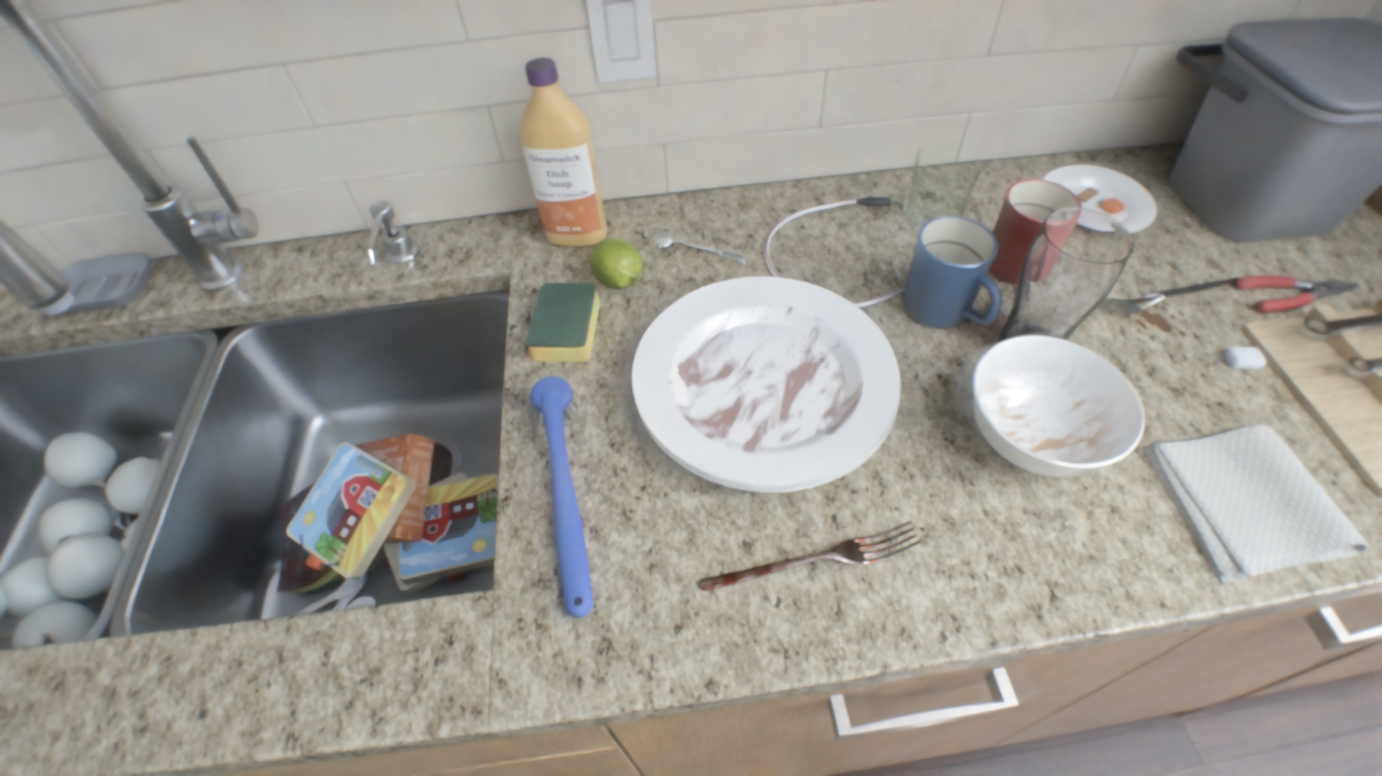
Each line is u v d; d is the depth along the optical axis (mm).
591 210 800
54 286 566
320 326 853
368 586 827
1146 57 826
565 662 532
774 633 540
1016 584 555
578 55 740
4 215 787
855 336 692
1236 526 565
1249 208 765
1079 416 635
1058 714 969
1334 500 588
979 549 576
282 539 833
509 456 654
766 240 828
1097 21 781
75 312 804
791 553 581
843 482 622
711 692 514
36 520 896
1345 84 654
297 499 843
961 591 554
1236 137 754
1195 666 813
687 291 786
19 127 707
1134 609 537
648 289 791
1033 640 527
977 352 712
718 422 651
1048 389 653
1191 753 1254
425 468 819
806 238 836
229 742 501
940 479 620
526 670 529
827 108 832
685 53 754
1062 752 1269
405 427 976
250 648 546
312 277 831
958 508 601
